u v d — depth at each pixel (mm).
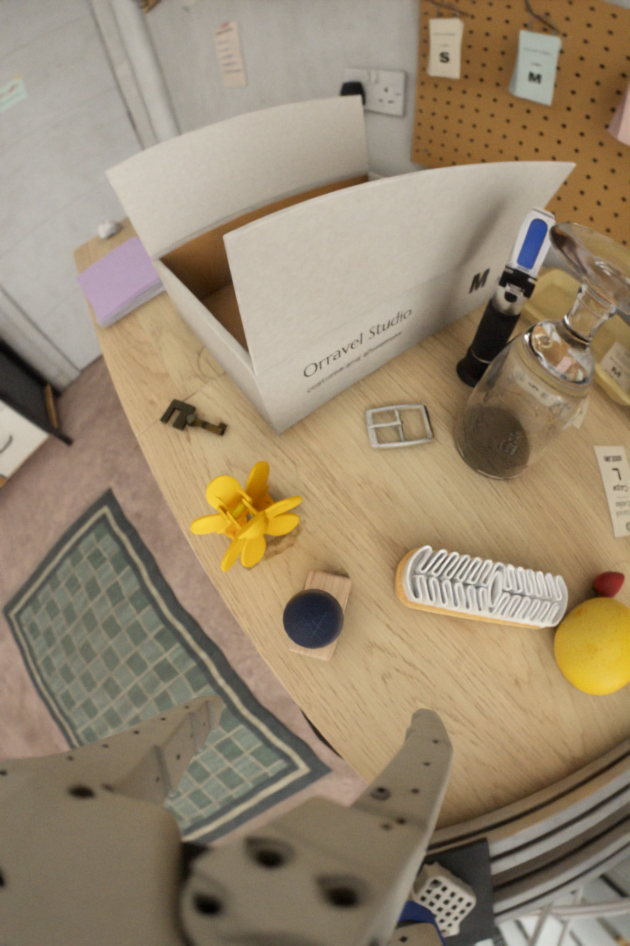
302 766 873
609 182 183
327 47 249
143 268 358
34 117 370
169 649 1026
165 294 362
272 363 195
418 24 144
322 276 144
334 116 226
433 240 168
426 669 211
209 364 311
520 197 160
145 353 327
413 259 178
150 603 1083
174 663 1008
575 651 167
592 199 218
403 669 213
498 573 202
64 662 1004
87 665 1003
